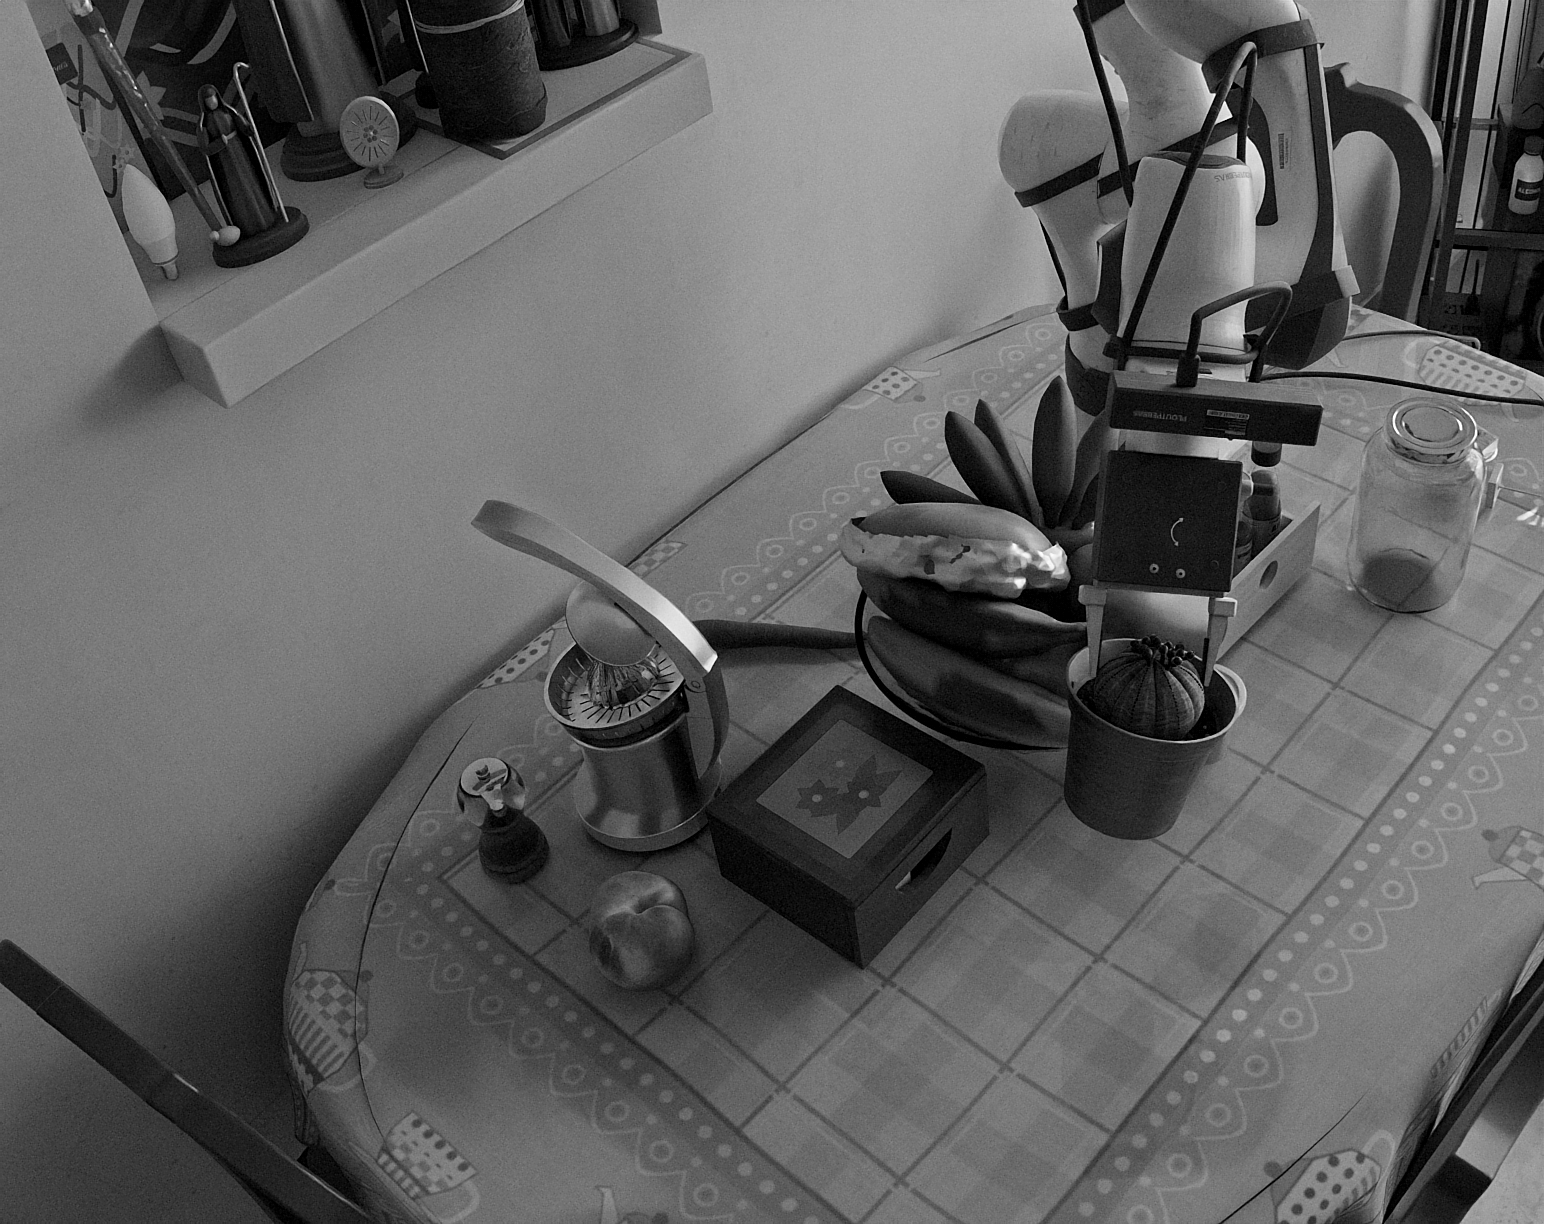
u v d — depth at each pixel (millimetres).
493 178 1254
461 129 1282
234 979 1513
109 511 1205
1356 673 1396
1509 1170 1795
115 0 1218
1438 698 1361
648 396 1597
